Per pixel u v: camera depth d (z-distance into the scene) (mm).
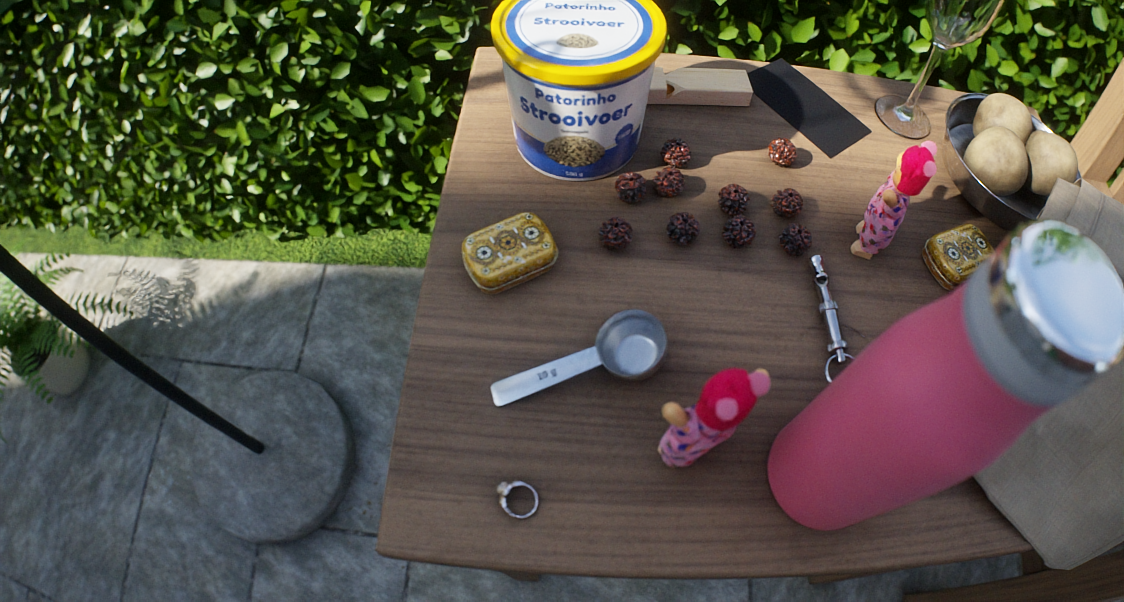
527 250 381
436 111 936
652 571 300
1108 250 279
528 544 308
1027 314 132
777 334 371
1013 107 398
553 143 401
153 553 934
